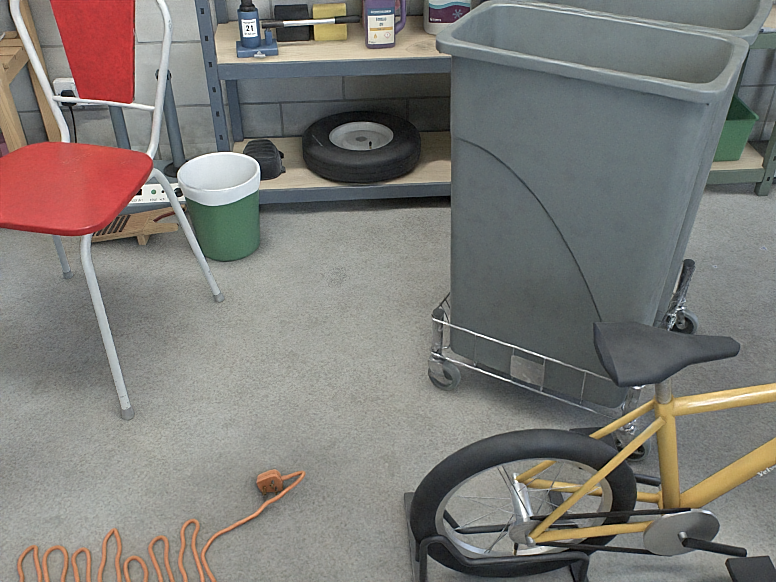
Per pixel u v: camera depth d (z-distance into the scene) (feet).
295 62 7.491
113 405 6.261
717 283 7.520
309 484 5.628
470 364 6.627
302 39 7.931
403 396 6.328
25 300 7.351
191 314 7.176
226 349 6.791
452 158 5.176
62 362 6.667
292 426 6.074
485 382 6.453
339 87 9.042
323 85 9.013
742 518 5.382
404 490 5.582
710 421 6.098
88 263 5.521
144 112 9.040
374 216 8.508
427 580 4.973
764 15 4.965
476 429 6.042
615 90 4.316
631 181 4.574
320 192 8.351
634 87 4.207
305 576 5.041
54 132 8.888
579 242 4.967
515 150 4.832
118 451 5.880
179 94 8.944
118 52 6.251
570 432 4.276
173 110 8.318
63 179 5.923
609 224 4.797
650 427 4.145
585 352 5.470
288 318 7.124
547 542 4.623
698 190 5.552
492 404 6.253
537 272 5.284
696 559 5.129
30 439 5.978
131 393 6.368
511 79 4.587
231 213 7.470
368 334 6.942
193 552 5.161
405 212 8.571
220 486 5.617
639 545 5.215
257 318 7.126
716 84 4.093
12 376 6.532
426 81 9.081
